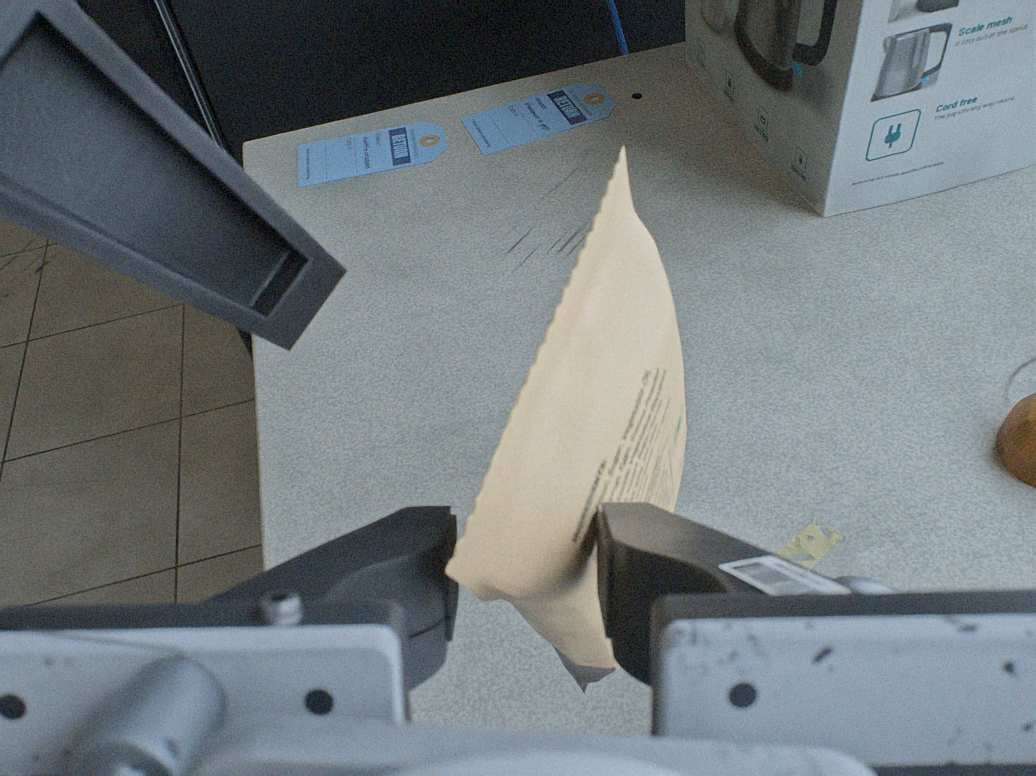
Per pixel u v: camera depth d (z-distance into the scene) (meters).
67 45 0.112
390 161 0.689
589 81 0.736
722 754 0.066
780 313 0.534
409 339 0.555
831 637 0.080
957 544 0.420
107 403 1.683
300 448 0.506
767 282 0.553
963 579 0.408
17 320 1.880
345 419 0.517
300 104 0.935
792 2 0.542
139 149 0.129
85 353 1.785
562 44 0.955
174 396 1.675
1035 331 0.502
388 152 0.698
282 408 0.528
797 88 0.564
